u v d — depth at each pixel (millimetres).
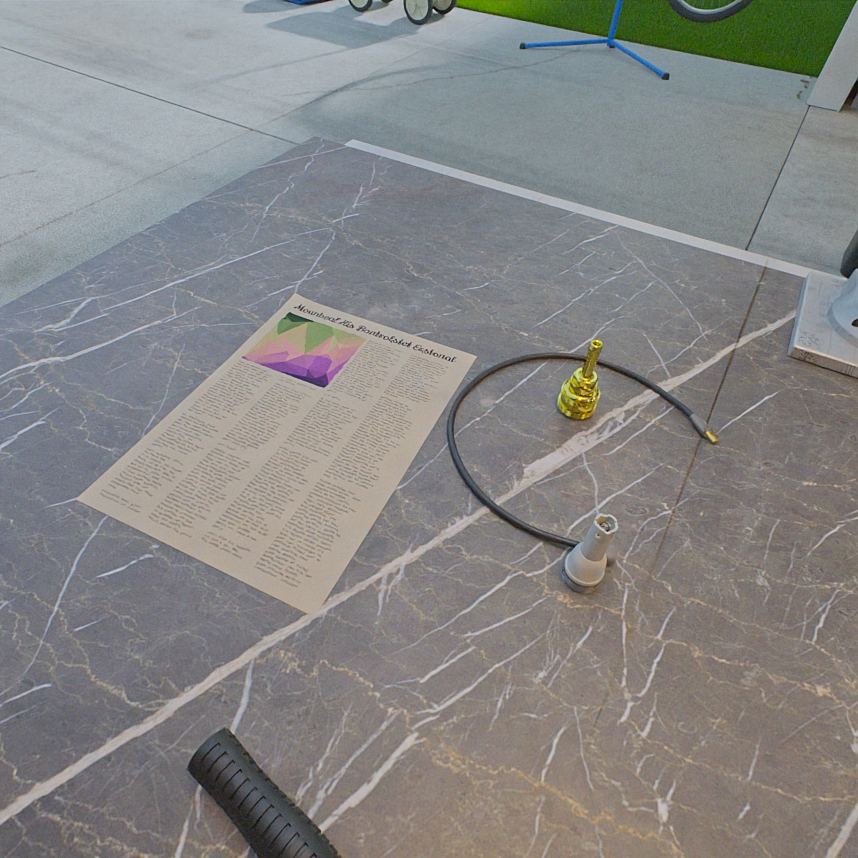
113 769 325
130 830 307
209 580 402
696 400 542
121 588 396
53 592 392
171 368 543
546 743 342
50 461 465
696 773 335
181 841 305
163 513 436
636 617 397
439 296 637
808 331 596
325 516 440
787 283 680
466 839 310
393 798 321
